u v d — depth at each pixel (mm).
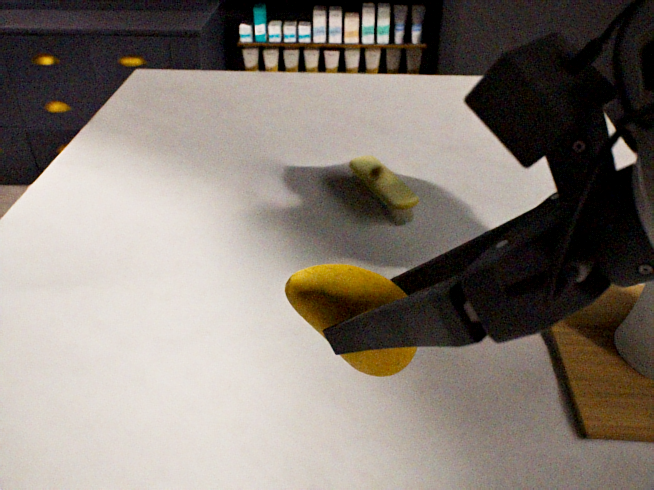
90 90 2745
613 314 961
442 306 315
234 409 829
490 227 1180
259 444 783
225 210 1232
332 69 2965
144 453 773
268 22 3111
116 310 991
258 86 1766
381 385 862
